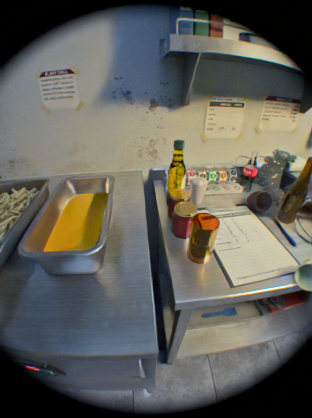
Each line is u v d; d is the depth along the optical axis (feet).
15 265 1.340
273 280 1.366
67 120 2.264
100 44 1.789
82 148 2.507
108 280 1.248
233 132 2.496
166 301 3.520
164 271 4.088
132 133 2.438
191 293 1.323
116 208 1.945
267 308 3.259
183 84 2.067
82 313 1.057
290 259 1.504
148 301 1.121
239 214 2.052
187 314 1.607
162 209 2.185
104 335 0.956
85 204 1.774
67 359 0.924
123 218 1.803
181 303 1.278
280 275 1.387
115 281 1.241
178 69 2.008
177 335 1.973
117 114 2.278
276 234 1.788
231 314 3.212
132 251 1.457
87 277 1.268
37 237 1.248
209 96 2.196
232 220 1.971
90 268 1.210
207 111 2.309
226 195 2.413
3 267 1.290
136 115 2.303
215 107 2.282
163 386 2.795
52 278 1.257
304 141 2.628
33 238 1.197
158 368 3.053
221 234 1.801
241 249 1.634
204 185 1.984
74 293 1.166
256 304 3.307
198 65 1.988
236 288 1.336
